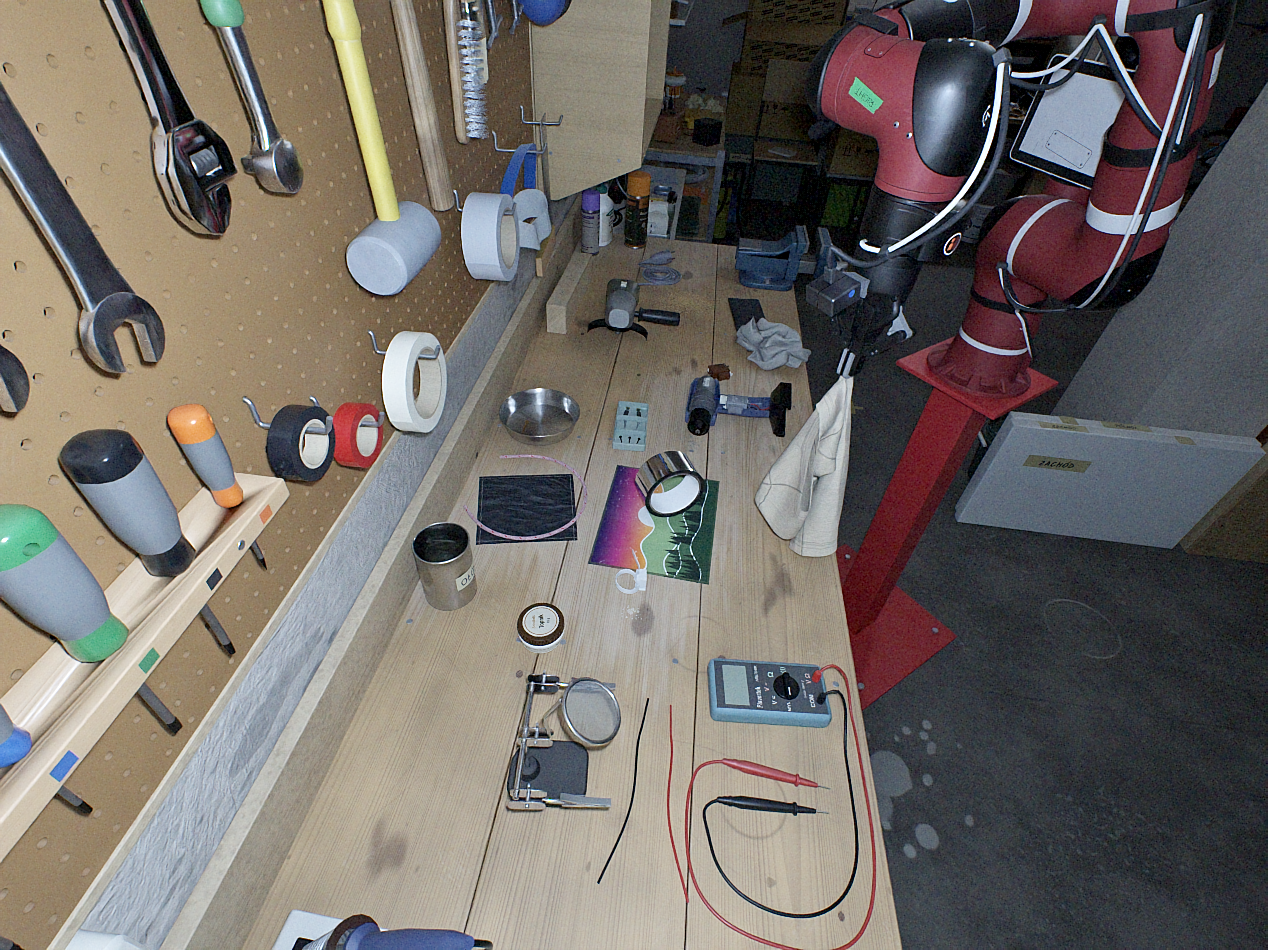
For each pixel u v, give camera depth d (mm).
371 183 567
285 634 644
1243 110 4570
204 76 427
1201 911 1495
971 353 1325
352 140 609
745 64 4383
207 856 572
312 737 677
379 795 708
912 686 1865
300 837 674
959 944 1409
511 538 992
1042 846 1568
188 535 433
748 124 4558
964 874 1510
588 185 1326
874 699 1808
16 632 348
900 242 661
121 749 428
